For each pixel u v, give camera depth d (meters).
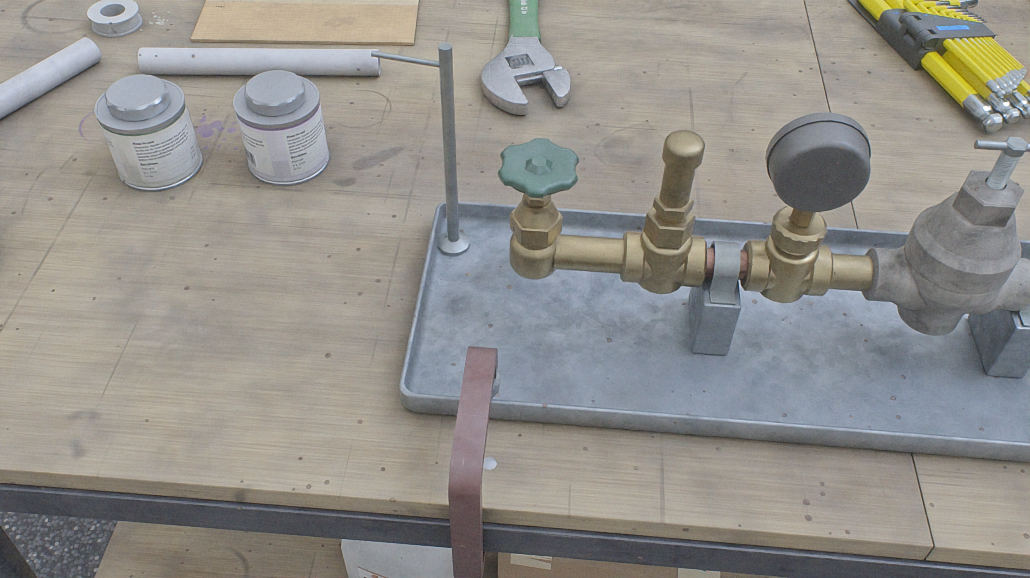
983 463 0.667
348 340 0.732
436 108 0.936
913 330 0.745
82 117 0.915
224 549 1.246
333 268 0.784
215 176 0.860
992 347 0.707
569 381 0.704
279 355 0.721
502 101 0.923
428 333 0.733
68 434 0.669
